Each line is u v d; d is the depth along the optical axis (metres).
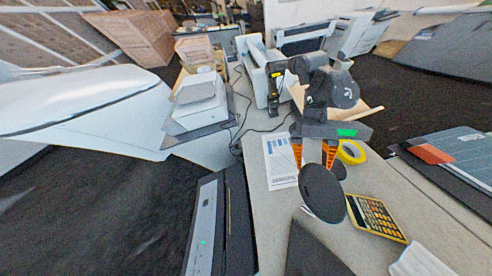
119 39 2.926
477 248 0.444
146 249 1.057
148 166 1.472
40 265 1.129
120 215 1.213
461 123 1.682
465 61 2.111
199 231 0.607
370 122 1.713
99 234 1.162
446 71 2.242
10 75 1.819
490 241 0.455
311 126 0.190
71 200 1.358
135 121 1.054
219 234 0.595
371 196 0.495
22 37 2.156
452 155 0.586
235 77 1.217
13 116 0.784
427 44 2.316
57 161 1.657
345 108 0.192
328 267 0.375
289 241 0.406
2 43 2.030
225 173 0.768
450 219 0.474
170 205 1.198
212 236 0.592
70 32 2.581
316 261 0.380
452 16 2.476
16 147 1.595
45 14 2.447
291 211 0.467
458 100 1.943
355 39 2.699
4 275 1.141
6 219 1.352
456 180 0.532
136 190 1.321
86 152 1.695
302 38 2.398
